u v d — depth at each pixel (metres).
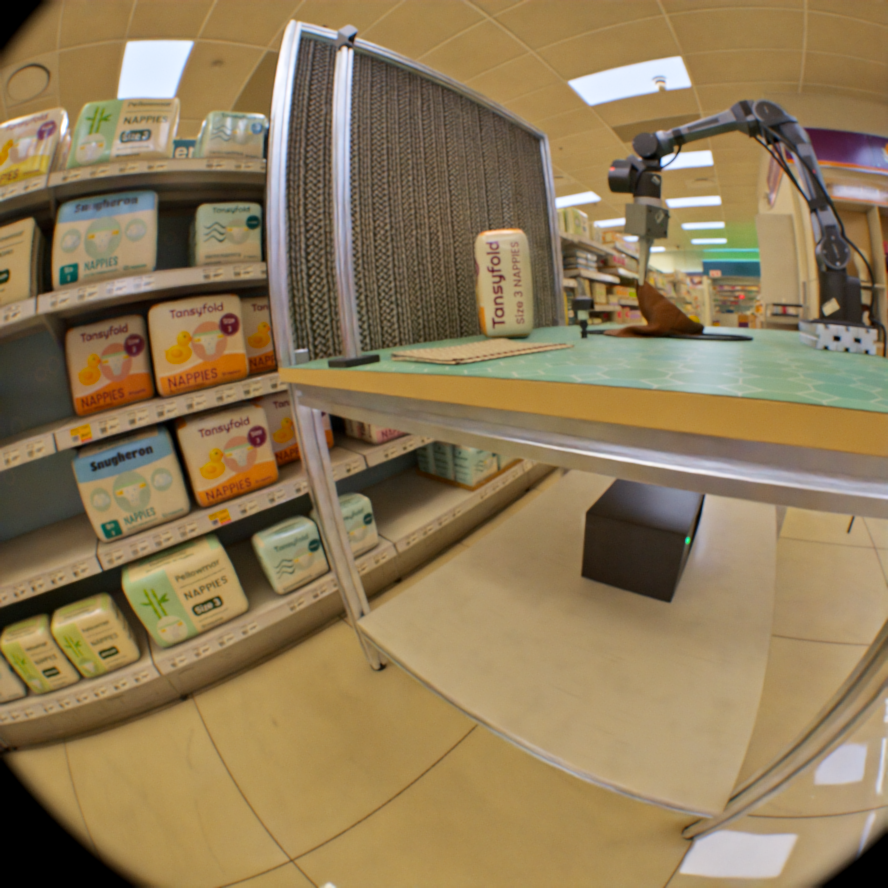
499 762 0.547
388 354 0.663
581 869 0.242
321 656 0.870
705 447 0.214
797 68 1.311
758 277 9.728
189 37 1.004
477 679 0.597
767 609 0.598
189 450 0.746
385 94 0.735
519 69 2.381
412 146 0.842
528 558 0.996
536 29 1.788
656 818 0.321
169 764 0.342
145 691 0.486
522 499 1.826
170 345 0.684
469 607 0.816
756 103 0.370
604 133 3.630
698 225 7.814
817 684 0.461
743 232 7.837
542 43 1.973
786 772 0.148
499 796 0.456
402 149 0.815
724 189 4.978
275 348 0.661
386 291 0.853
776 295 2.699
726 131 0.463
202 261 0.721
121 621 0.508
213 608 0.711
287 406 1.090
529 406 0.291
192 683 0.614
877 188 1.359
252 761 0.463
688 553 0.829
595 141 3.887
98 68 0.672
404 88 0.779
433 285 0.959
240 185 0.830
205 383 0.772
